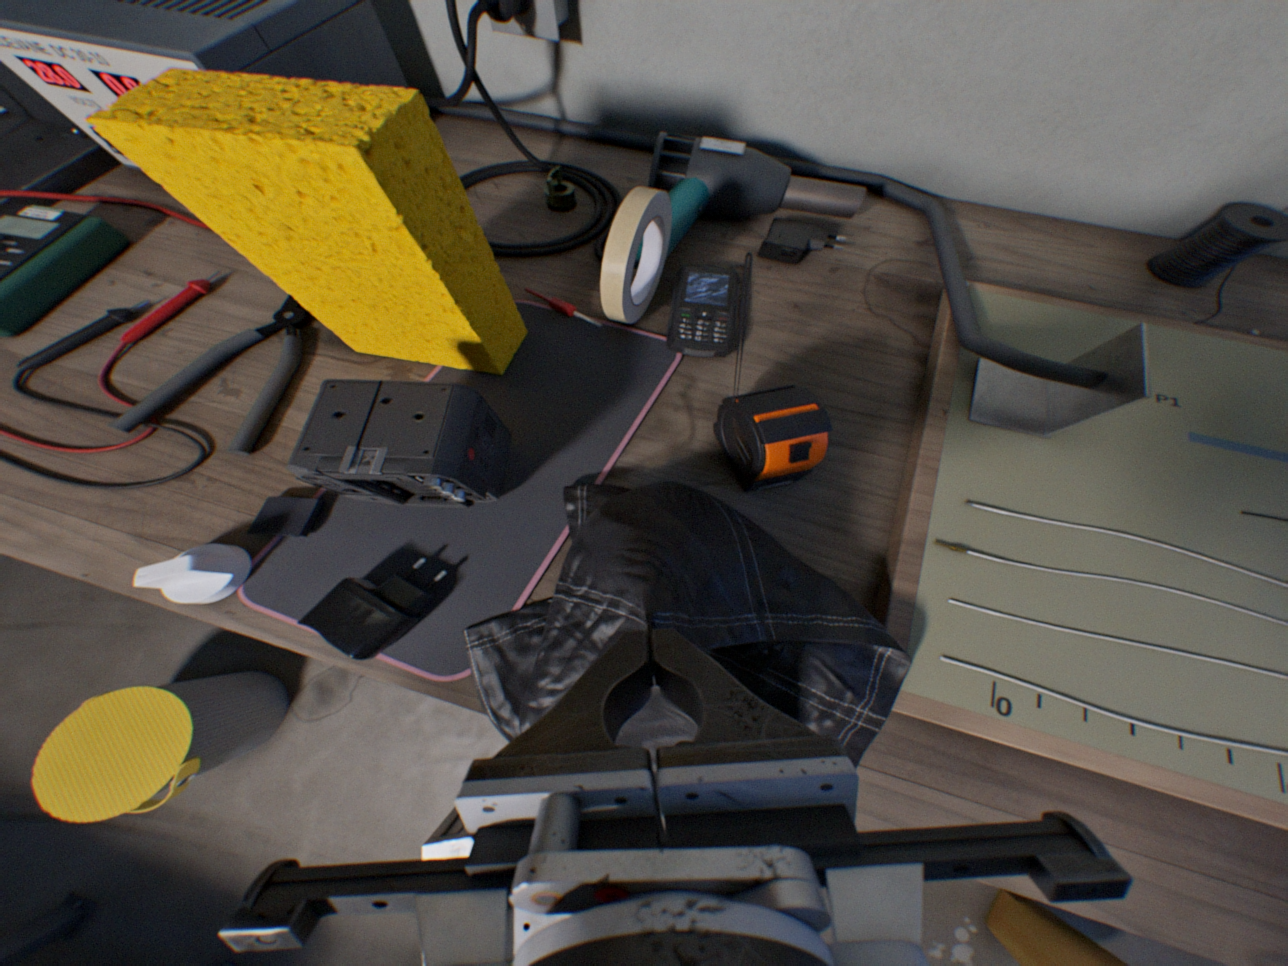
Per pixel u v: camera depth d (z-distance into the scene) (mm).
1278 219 369
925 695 244
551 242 418
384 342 338
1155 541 285
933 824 233
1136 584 273
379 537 295
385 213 205
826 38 375
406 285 258
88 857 889
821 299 401
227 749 863
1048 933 781
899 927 75
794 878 73
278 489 312
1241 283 417
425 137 206
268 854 895
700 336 356
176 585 271
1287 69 321
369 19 407
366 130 180
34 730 983
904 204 458
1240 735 238
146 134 189
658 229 338
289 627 272
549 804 88
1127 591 271
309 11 363
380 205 202
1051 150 406
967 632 259
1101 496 299
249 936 83
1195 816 236
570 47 434
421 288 259
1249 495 301
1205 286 415
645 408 343
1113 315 373
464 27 444
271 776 952
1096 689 247
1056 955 751
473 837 96
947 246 400
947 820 234
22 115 511
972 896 881
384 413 233
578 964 62
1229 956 212
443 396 237
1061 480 304
